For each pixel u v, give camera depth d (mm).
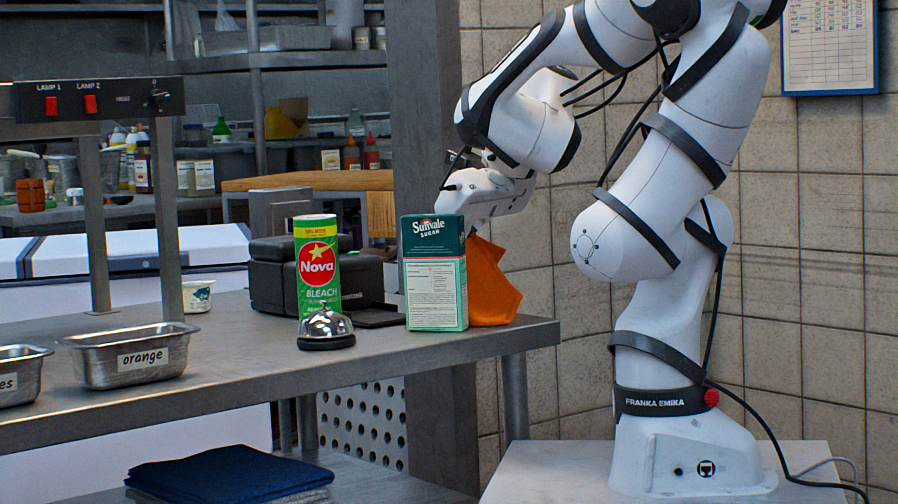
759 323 2853
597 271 1716
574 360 2726
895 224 2565
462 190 2068
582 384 2743
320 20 5709
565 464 1950
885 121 2558
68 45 9003
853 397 2684
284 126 6282
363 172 4840
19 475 3689
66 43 8994
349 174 4760
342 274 2224
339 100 10303
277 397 1828
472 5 2512
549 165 1979
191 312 2350
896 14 2515
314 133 10128
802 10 2640
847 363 2687
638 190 1707
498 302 2195
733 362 2921
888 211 2574
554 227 2670
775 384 2837
